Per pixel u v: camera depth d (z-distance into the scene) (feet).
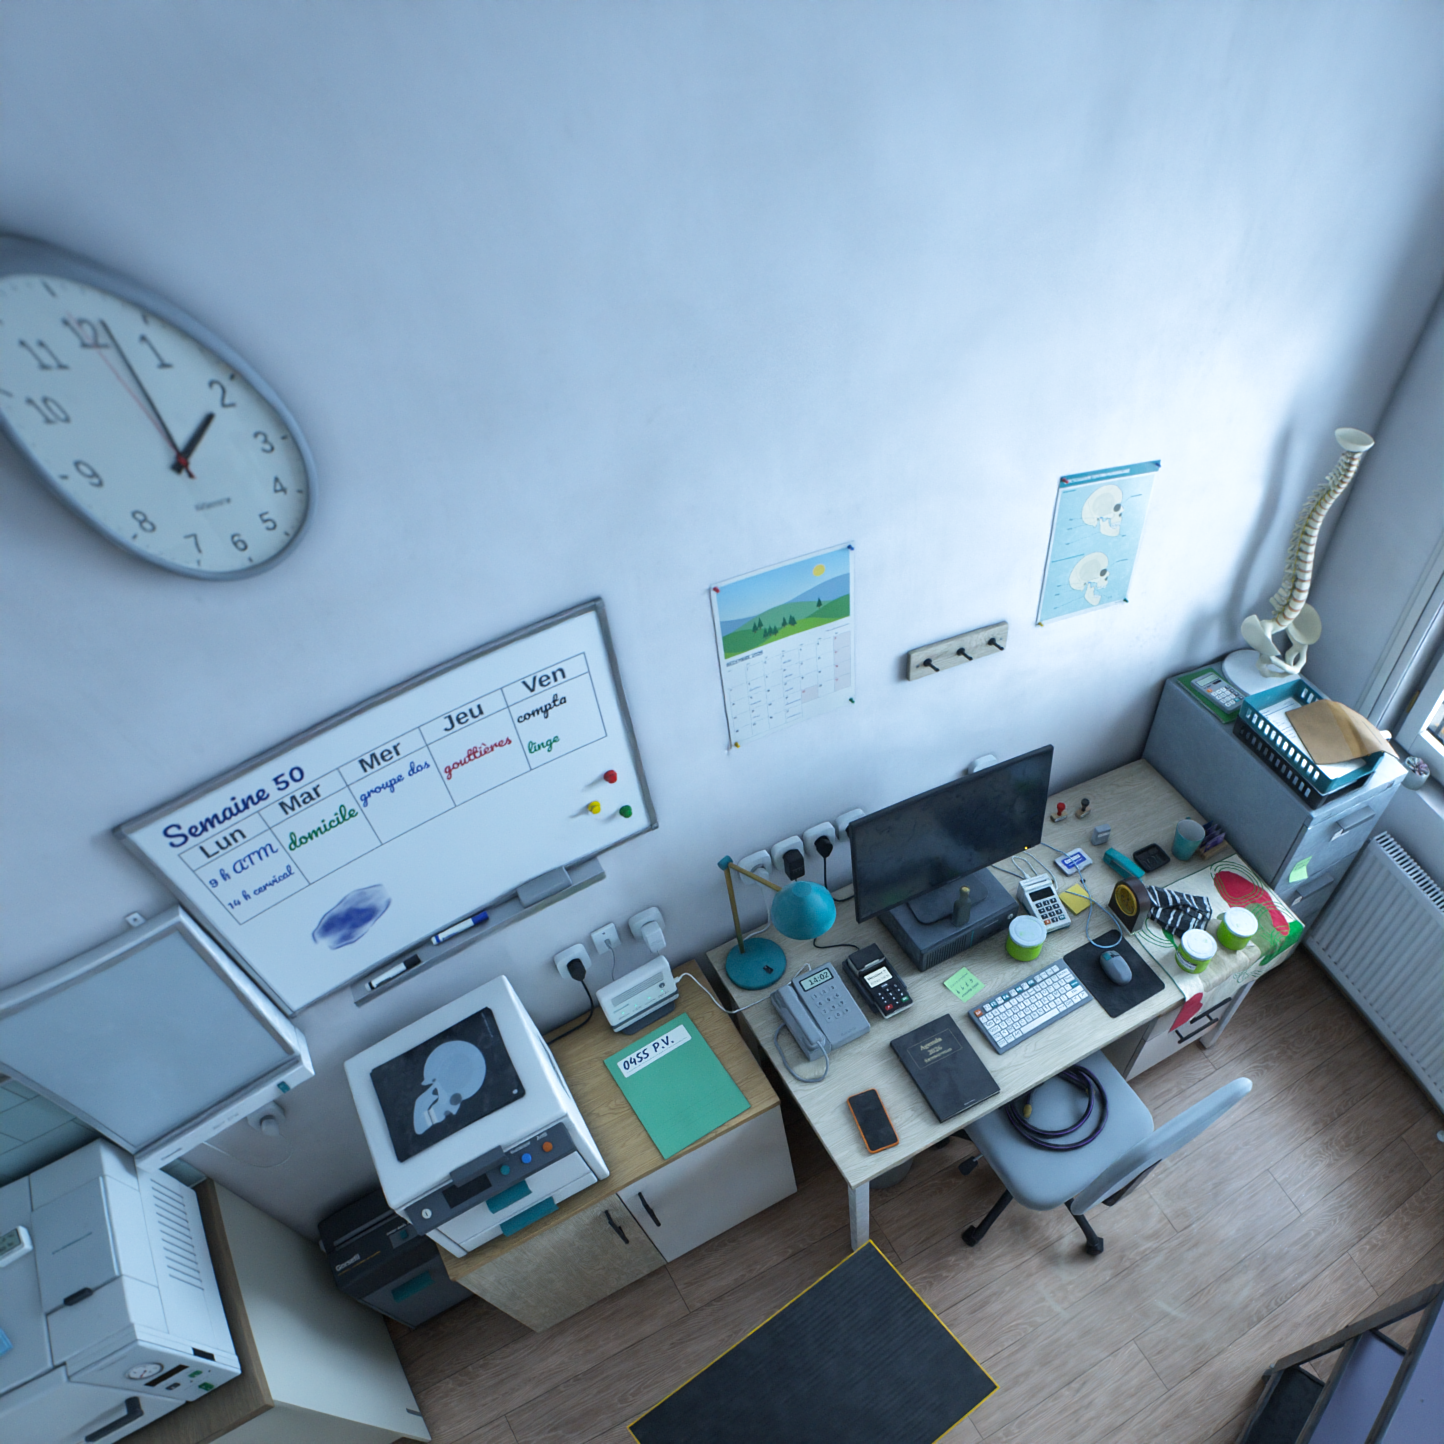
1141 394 5.052
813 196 3.269
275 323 2.757
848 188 3.309
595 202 2.938
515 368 3.235
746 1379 6.557
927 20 3.072
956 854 7.134
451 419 3.264
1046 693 7.442
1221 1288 9.094
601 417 3.621
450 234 2.809
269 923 4.824
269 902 4.709
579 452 3.715
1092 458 5.378
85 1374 4.376
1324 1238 9.353
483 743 4.832
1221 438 5.714
